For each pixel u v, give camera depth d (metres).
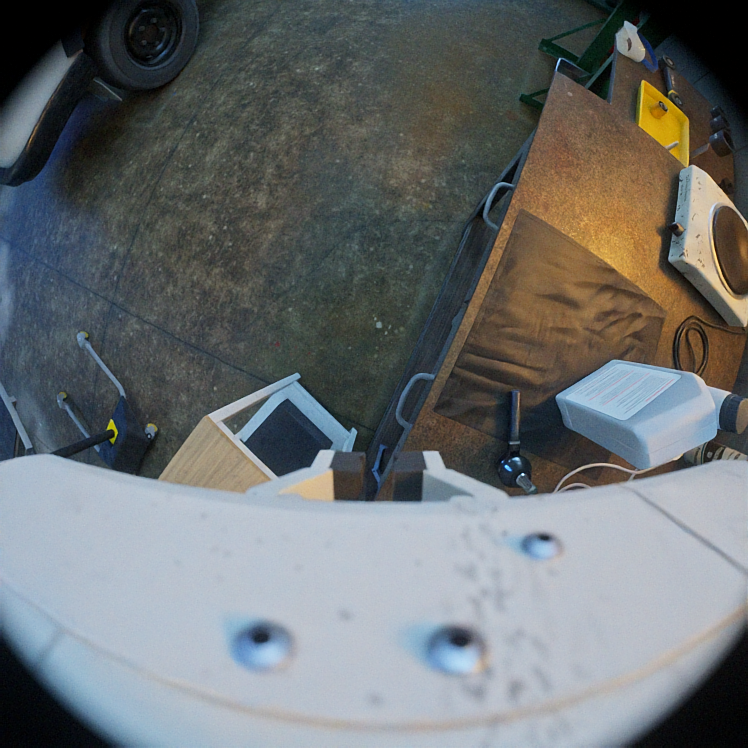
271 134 1.236
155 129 1.240
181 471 0.641
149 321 1.386
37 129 0.603
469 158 1.214
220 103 1.213
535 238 0.416
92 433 1.502
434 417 0.460
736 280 0.325
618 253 0.410
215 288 1.349
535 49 1.070
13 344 1.475
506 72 1.118
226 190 1.284
